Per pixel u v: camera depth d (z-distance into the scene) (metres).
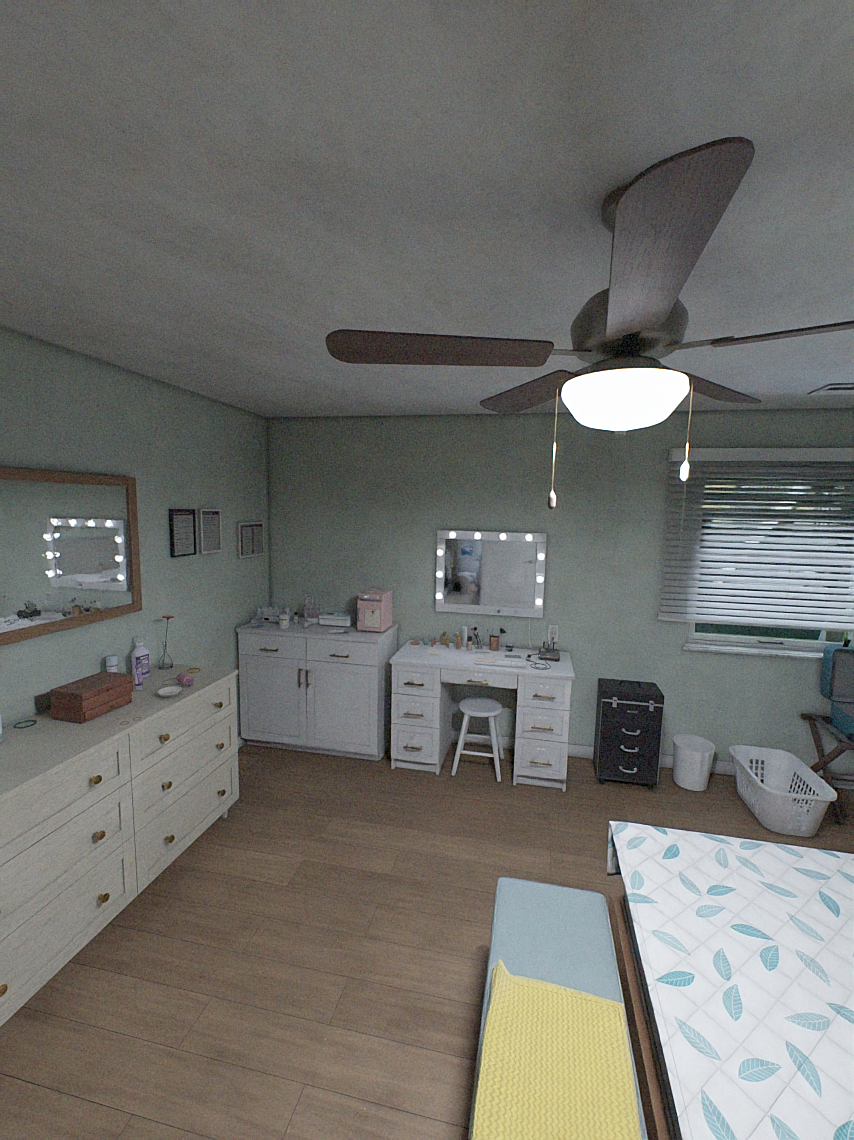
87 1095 1.485
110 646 2.483
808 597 3.131
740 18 0.665
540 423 3.394
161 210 1.131
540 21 0.675
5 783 1.601
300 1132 1.409
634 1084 1.122
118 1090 1.499
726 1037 1.112
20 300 1.662
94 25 0.695
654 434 3.257
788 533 3.116
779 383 2.488
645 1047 1.346
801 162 0.932
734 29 0.680
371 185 1.027
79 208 1.131
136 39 0.714
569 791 3.155
